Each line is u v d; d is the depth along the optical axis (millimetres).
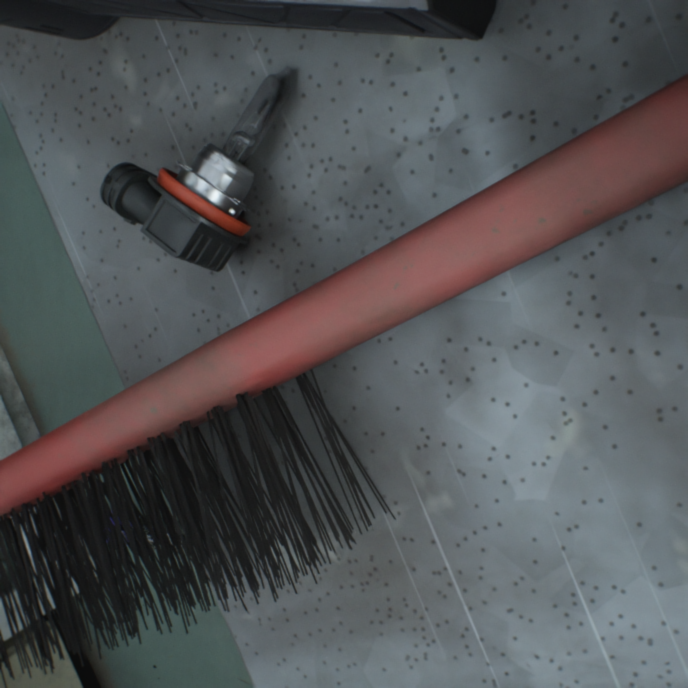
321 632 248
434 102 195
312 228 218
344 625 243
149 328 252
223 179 205
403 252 173
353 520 233
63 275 1462
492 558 215
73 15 216
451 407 211
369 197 208
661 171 147
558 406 197
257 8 168
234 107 220
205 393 195
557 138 183
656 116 144
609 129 150
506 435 205
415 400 215
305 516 241
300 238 220
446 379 209
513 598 215
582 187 153
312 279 221
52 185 257
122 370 261
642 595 198
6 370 1572
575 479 200
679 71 169
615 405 191
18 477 233
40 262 1481
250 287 231
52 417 1560
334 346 187
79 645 234
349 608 241
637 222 180
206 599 203
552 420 199
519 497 208
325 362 225
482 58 187
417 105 197
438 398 212
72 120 247
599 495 198
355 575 237
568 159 154
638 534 195
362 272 179
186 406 199
